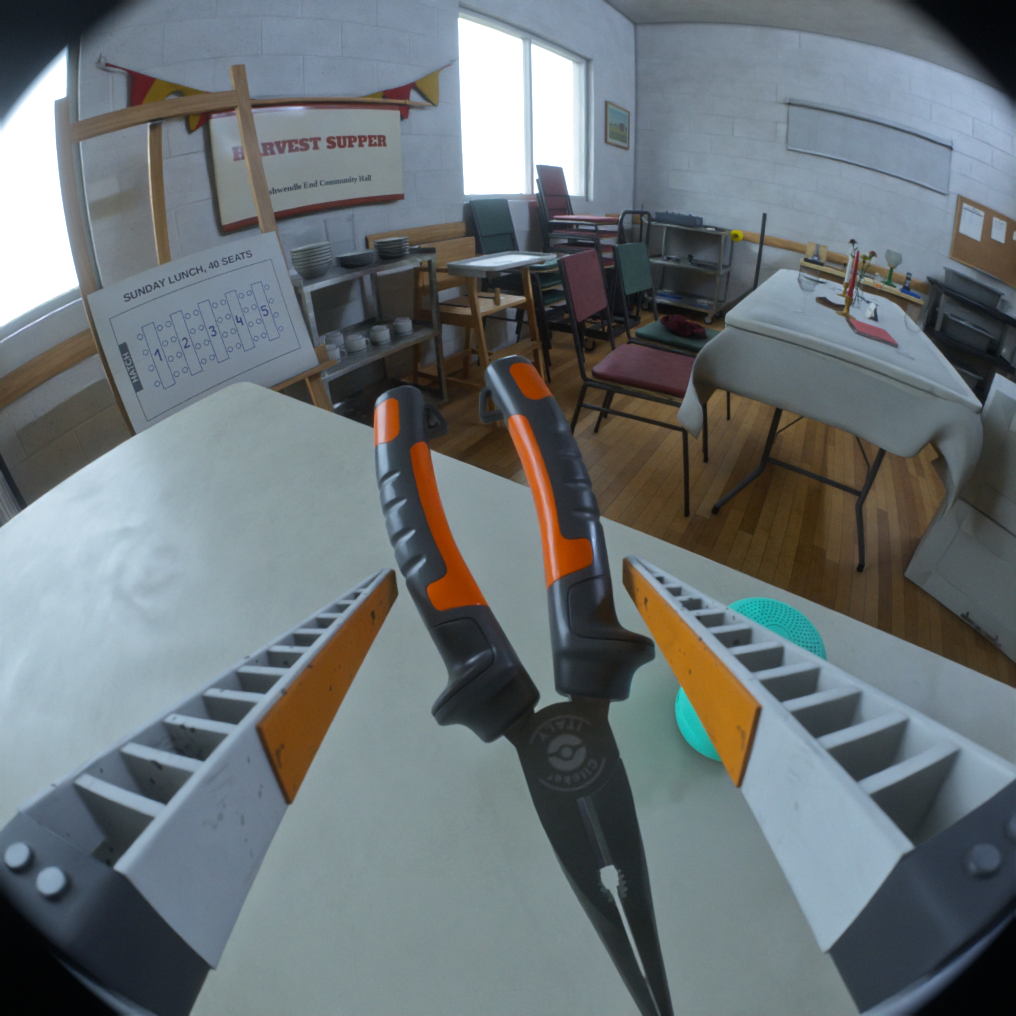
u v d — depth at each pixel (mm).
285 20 921
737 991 119
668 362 1549
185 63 763
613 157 3203
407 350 2324
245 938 140
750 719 56
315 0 938
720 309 3640
